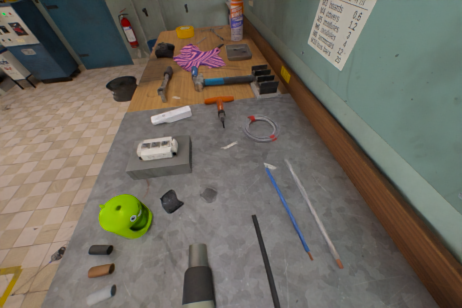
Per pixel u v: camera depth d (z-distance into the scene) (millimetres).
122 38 2934
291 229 366
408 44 279
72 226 1310
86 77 3037
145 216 384
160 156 446
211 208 406
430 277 283
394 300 285
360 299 288
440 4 236
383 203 350
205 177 464
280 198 413
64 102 2518
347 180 434
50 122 2211
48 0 2473
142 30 2848
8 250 1223
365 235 351
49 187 1555
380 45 324
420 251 293
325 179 439
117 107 2351
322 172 453
